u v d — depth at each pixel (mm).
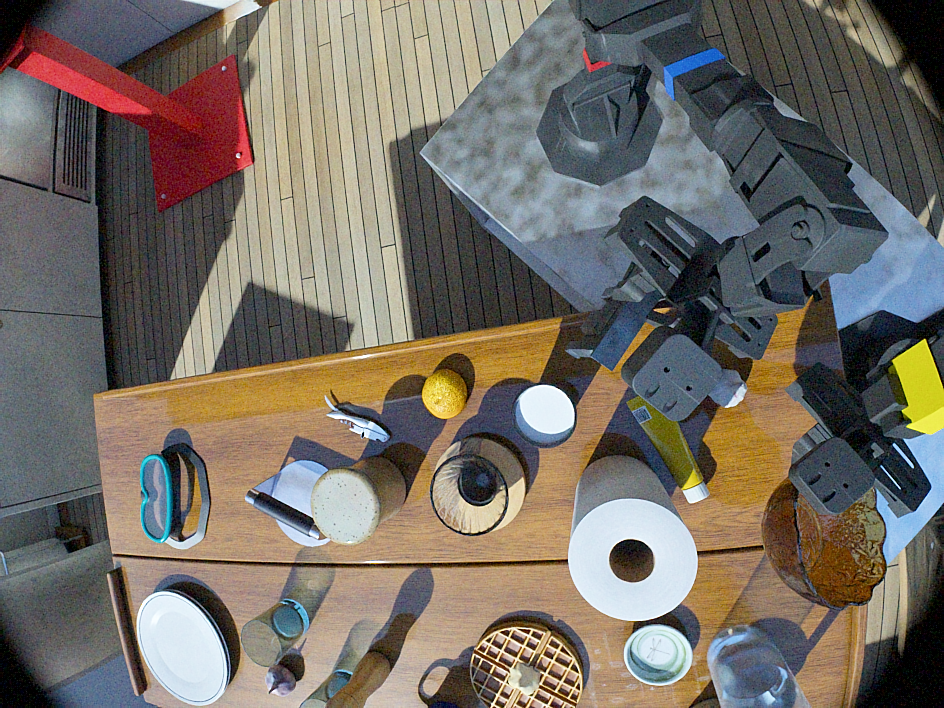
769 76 1233
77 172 1766
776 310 275
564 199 828
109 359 1904
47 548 1785
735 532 620
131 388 910
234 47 1756
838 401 406
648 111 780
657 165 785
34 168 1576
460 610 727
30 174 1560
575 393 688
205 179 1760
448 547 734
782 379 610
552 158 826
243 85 1736
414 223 1528
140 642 892
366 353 763
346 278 1594
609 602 448
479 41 1475
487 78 869
